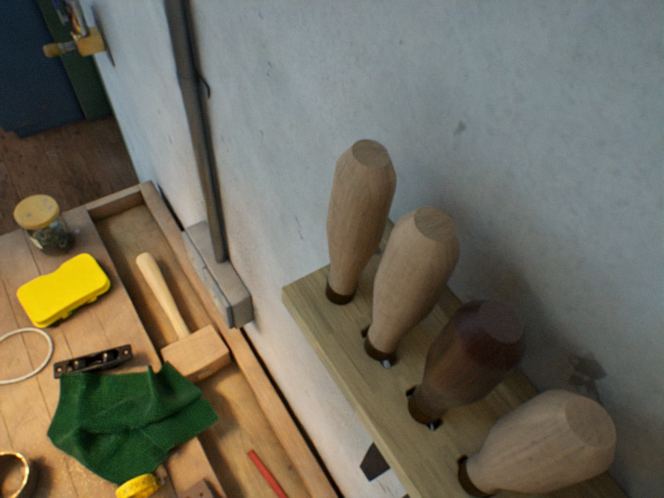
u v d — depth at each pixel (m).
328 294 0.295
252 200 0.542
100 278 0.972
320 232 0.409
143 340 0.942
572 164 0.174
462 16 0.188
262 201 0.512
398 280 0.202
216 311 0.988
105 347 0.928
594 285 0.189
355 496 0.755
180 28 0.455
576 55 0.156
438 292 0.204
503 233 0.220
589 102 0.159
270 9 0.317
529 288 0.221
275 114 0.384
